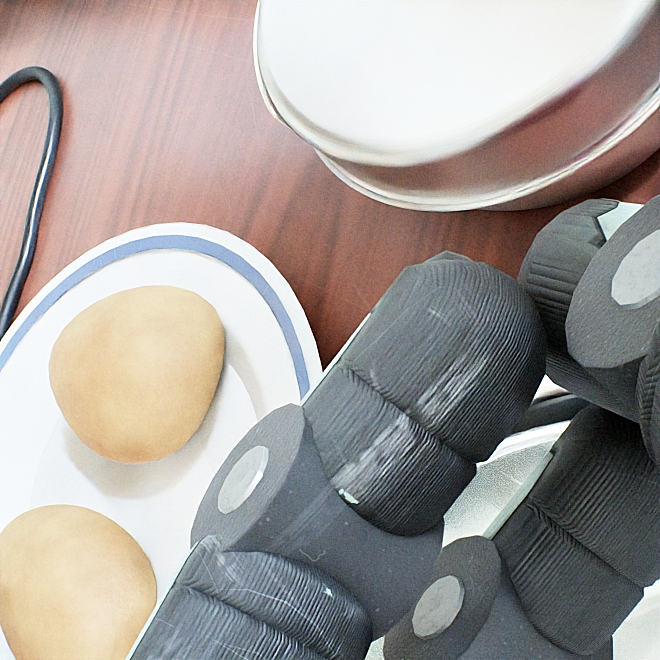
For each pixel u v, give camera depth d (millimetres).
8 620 360
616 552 124
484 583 128
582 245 123
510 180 281
